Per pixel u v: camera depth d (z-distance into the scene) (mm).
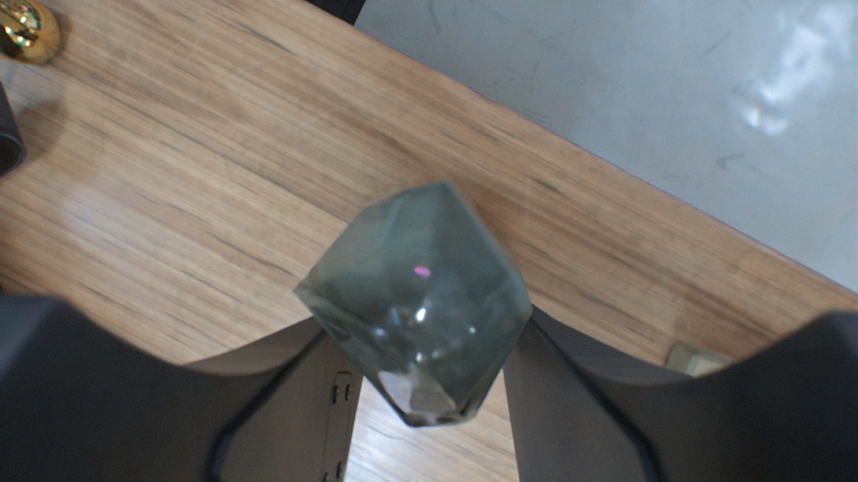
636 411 54
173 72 173
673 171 1068
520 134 168
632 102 1058
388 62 168
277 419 67
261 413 61
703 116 1052
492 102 168
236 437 54
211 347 183
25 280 185
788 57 1029
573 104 1066
